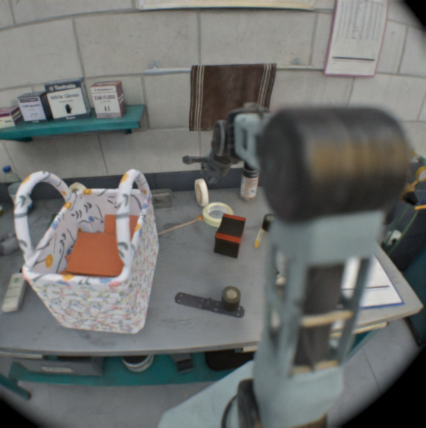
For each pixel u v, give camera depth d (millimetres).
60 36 742
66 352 574
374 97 919
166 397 1159
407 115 968
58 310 564
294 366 242
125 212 473
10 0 660
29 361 973
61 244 645
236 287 712
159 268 777
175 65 824
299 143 163
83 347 578
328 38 791
